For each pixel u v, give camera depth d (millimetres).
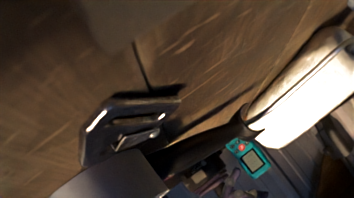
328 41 346
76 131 158
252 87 404
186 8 128
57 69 104
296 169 1129
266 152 1147
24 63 89
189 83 216
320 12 304
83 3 70
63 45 96
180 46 157
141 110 173
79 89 125
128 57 131
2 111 100
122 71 138
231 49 214
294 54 412
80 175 218
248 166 636
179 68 181
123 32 90
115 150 200
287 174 1129
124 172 231
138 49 135
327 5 299
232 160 1157
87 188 215
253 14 184
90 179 218
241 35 203
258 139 497
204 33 162
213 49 191
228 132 345
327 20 374
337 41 343
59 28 88
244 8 168
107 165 228
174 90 208
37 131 129
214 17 153
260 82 415
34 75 97
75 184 216
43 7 76
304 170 1129
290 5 217
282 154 1152
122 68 135
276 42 285
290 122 433
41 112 119
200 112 320
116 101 150
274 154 1155
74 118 144
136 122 189
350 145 621
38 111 117
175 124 292
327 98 373
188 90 229
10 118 107
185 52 167
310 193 1100
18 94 99
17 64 87
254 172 631
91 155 184
